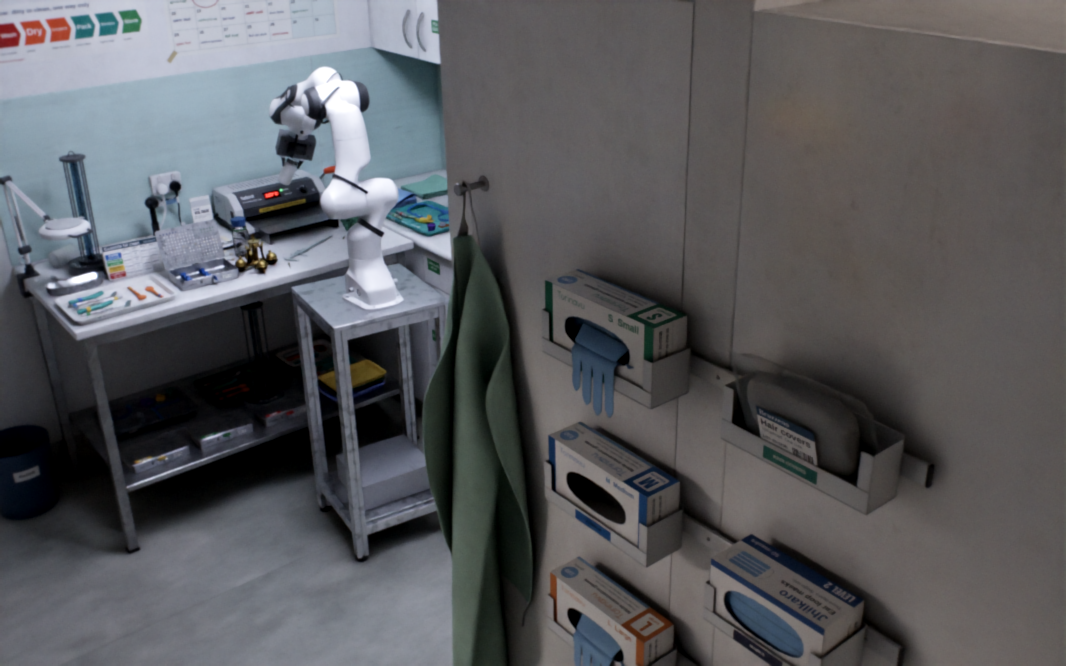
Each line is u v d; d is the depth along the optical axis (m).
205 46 4.053
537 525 2.002
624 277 1.601
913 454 1.267
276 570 3.618
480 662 2.201
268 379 4.318
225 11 4.060
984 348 1.153
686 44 1.374
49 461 3.925
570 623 1.820
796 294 1.343
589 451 1.667
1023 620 1.209
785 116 1.280
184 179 4.157
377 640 3.294
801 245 1.315
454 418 1.931
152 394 4.206
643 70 1.449
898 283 1.218
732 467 1.527
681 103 1.410
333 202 3.300
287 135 3.838
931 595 1.304
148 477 3.685
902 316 1.226
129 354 4.242
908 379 1.243
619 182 1.551
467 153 1.846
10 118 3.689
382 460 3.789
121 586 3.550
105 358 4.184
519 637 2.182
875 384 1.283
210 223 3.792
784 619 1.363
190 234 3.751
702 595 1.663
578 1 1.515
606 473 1.615
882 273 1.231
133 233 4.094
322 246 4.001
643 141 1.488
